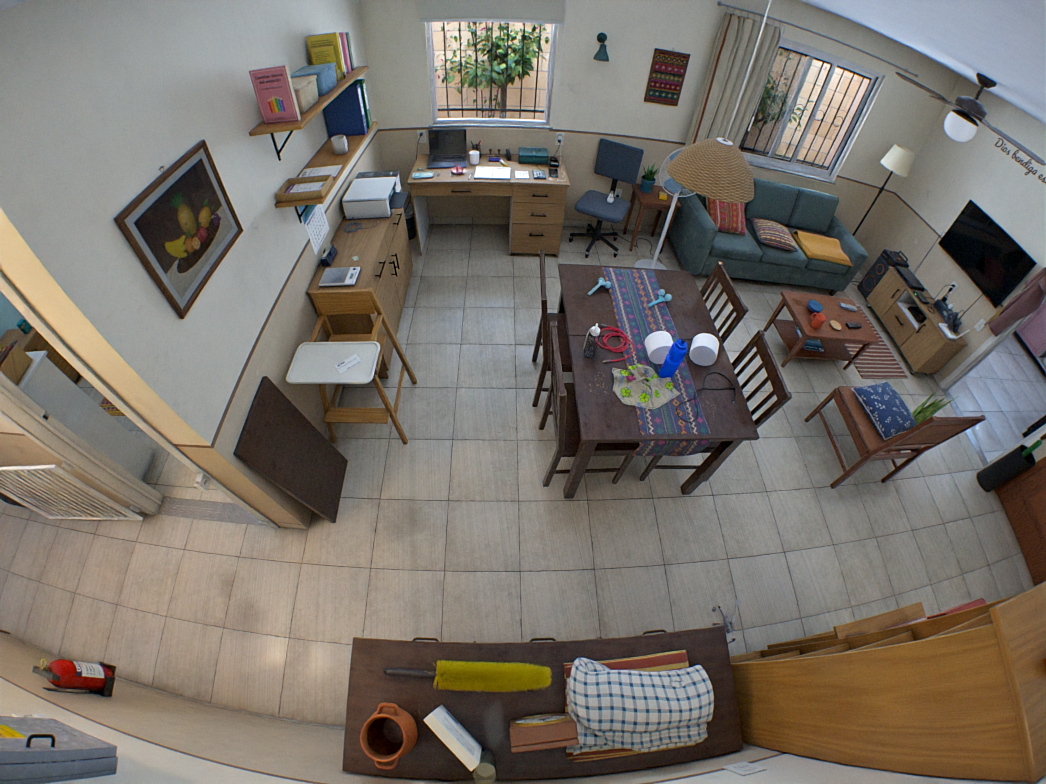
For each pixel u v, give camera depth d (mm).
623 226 3942
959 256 2620
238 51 1179
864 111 2735
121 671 1523
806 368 3006
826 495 2355
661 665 1093
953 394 2963
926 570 2027
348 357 1902
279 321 1820
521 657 1116
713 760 926
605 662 1099
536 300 3267
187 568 1911
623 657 1121
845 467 2286
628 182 3334
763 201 3323
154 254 982
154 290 1010
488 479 2360
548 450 2488
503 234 3810
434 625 1883
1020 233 2029
